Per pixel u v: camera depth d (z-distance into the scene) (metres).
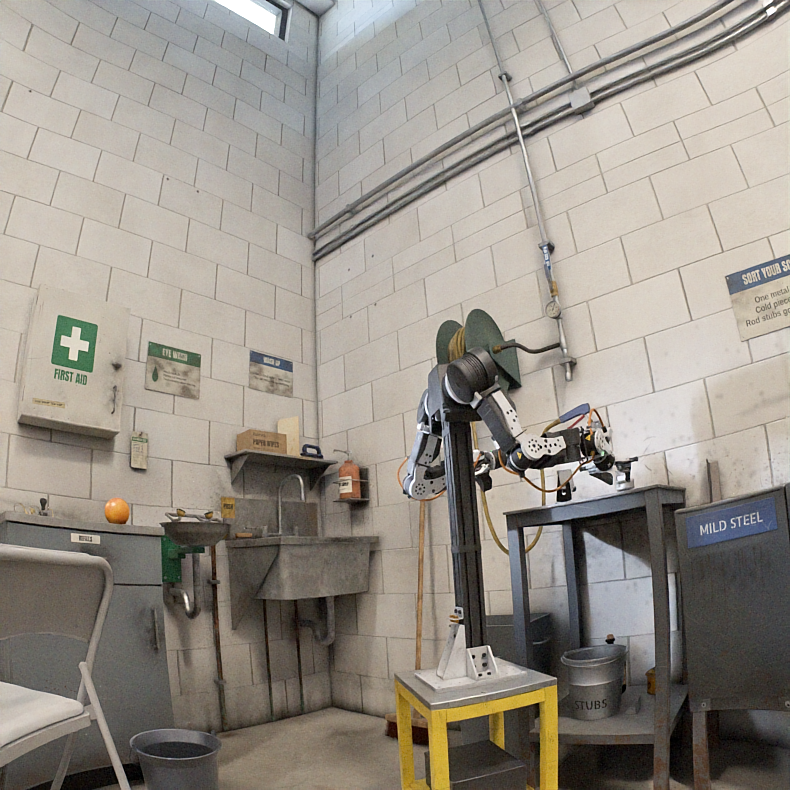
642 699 1.413
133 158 2.382
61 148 2.034
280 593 2.102
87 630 1.009
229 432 2.555
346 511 2.753
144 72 2.485
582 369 1.973
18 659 1.180
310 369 3.073
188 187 2.636
